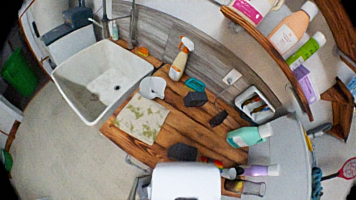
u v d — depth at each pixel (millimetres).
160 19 430
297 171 206
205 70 579
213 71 559
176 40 504
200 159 403
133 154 320
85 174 631
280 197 200
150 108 426
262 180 350
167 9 381
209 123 524
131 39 546
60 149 580
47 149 457
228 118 606
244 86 529
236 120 644
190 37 459
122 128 344
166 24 445
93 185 616
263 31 282
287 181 223
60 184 381
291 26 135
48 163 393
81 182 558
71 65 405
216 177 67
